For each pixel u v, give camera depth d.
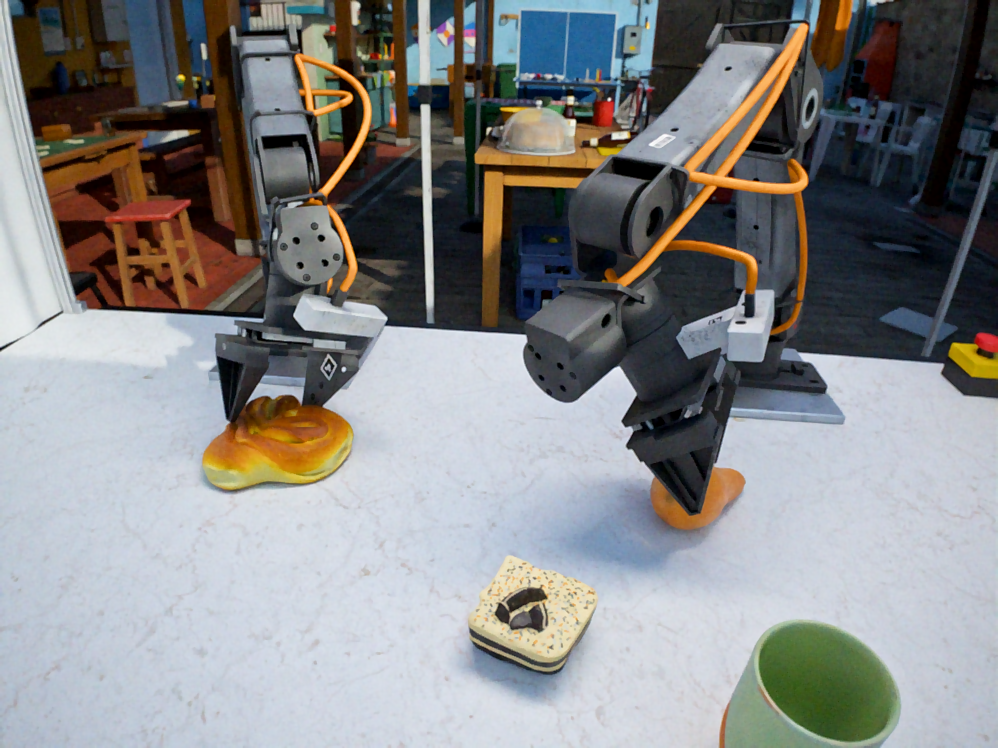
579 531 0.559
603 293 0.458
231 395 0.621
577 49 9.113
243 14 11.699
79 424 0.688
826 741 0.275
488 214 2.390
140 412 0.716
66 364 0.819
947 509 0.589
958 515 0.580
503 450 0.668
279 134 0.608
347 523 0.561
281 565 0.512
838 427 0.725
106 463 0.626
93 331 0.916
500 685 0.420
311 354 0.695
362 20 8.953
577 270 0.488
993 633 0.448
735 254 0.433
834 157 8.211
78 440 0.660
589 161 2.211
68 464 0.621
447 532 0.554
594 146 2.504
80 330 0.919
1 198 0.833
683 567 0.522
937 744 0.369
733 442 0.693
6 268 0.850
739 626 0.466
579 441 0.687
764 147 0.609
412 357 0.862
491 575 0.510
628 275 0.438
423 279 3.192
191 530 0.544
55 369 0.805
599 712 0.402
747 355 0.431
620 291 0.443
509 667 0.433
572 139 2.378
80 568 0.495
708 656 0.442
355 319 0.584
